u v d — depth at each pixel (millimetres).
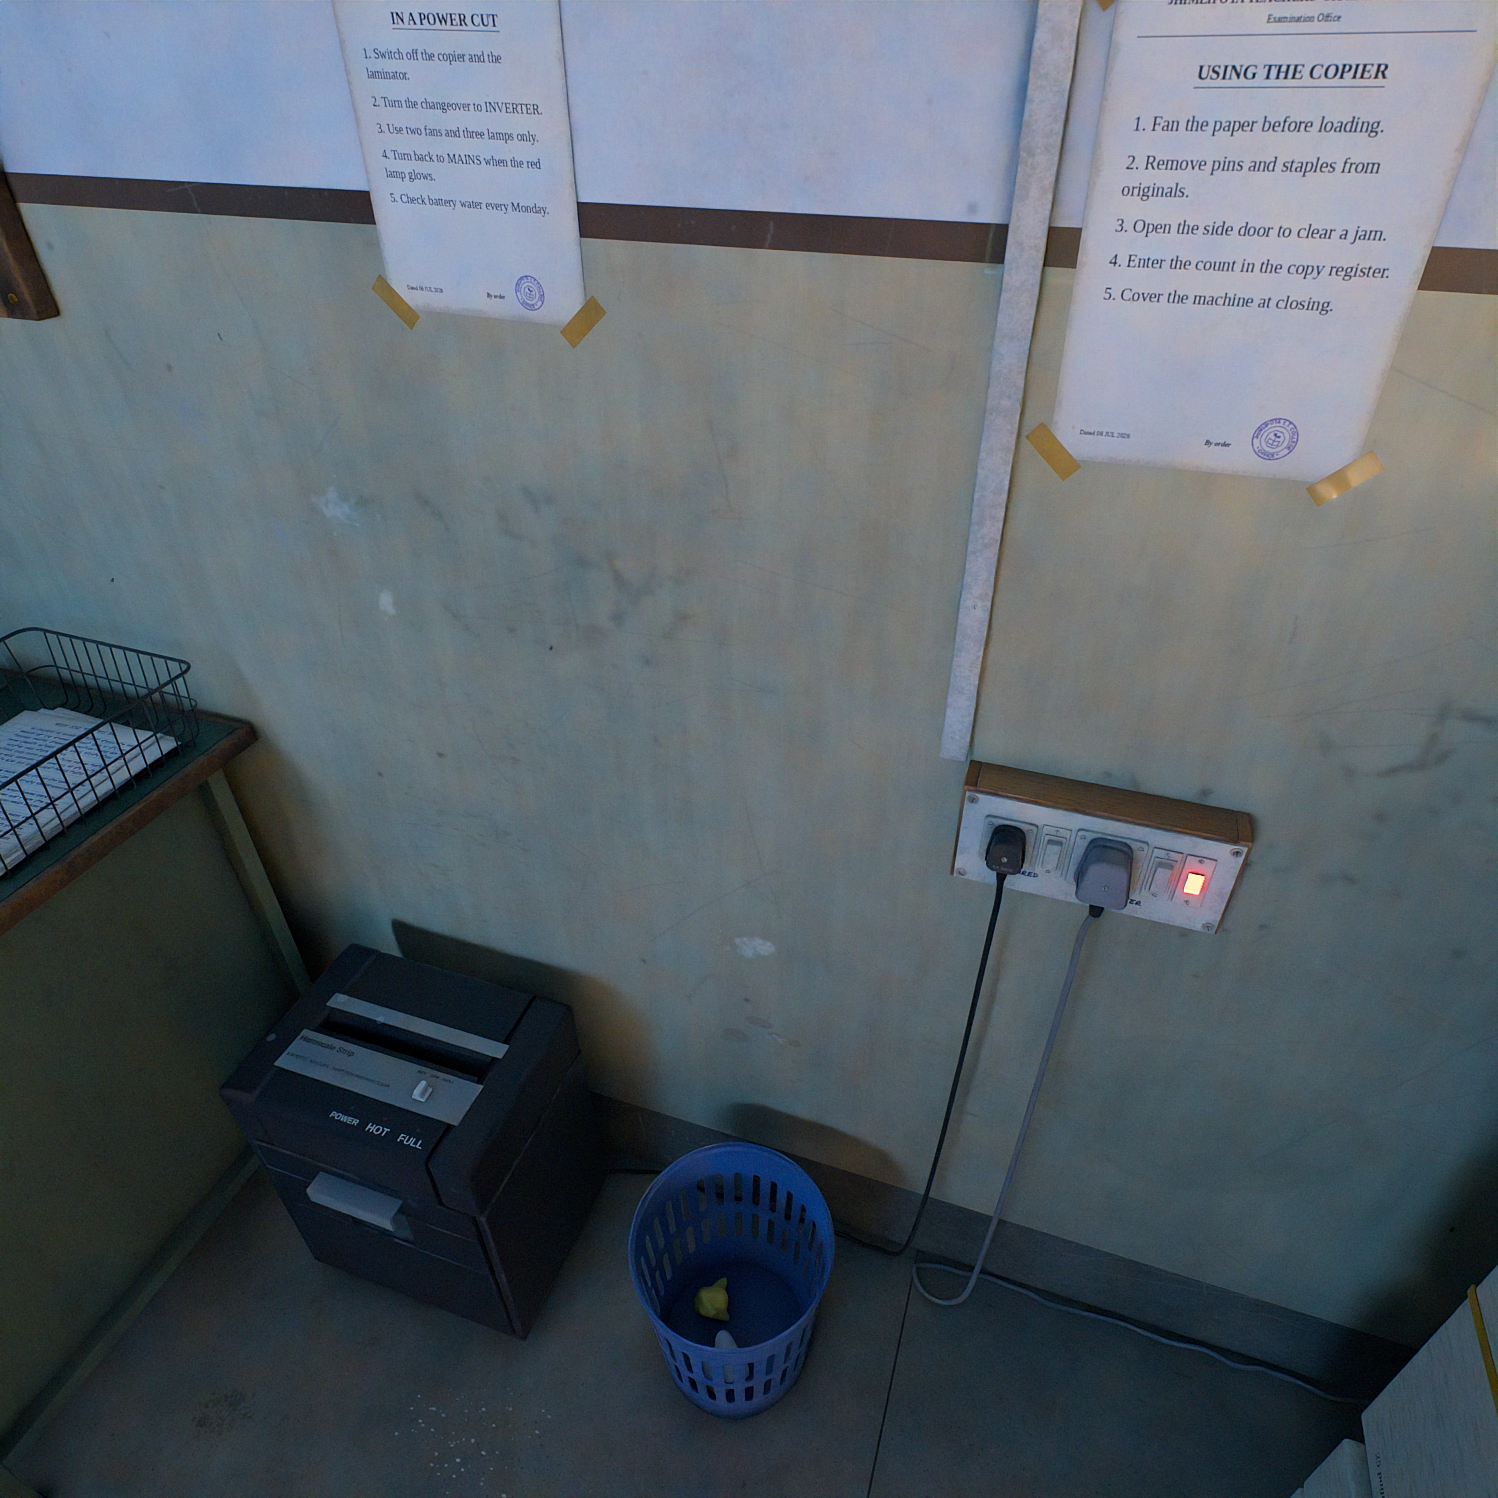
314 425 938
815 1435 1247
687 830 1091
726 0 635
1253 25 559
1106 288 657
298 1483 1203
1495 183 565
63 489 1102
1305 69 562
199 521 1062
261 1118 1144
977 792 878
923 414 746
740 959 1190
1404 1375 858
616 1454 1229
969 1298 1384
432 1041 1196
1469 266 590
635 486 862
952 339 708
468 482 918
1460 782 774
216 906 1289
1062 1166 1218
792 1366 1218
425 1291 1305
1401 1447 840
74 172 865
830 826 1018
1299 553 715
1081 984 1031
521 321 808
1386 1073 967
